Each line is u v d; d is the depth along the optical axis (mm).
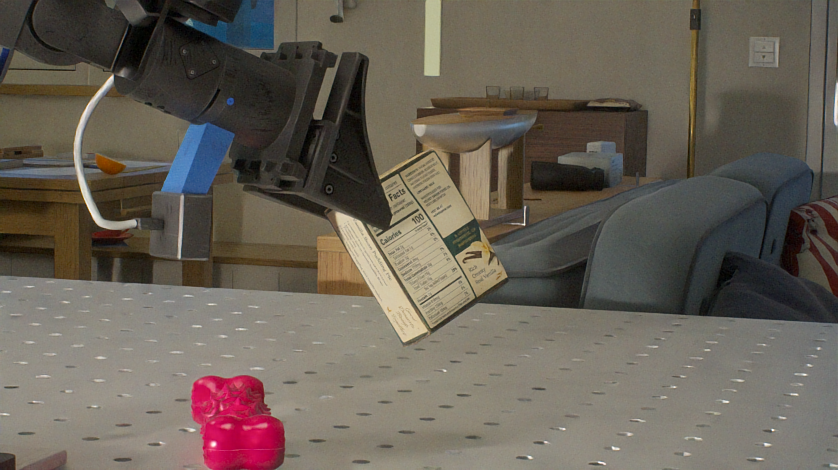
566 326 1863
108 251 5562
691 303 2319
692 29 5245
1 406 1387
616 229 2305
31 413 1363
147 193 4771
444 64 5637
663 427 1353
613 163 3822
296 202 1245
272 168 1186
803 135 5337
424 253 1244
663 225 2300
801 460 1248
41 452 1184
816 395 1497
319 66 1178
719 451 1273
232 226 5891
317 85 1178
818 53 5322
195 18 1159
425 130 2647
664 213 2346
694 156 5294
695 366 1630
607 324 1882
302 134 1173
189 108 1148
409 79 5674
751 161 3477
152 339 1728
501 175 3048
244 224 5879
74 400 1417
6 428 1307
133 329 1789
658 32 5435
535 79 5557
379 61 5698
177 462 1207
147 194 4771
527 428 1340
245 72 1158
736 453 1267
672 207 2393
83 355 1629
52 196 4498
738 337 1809
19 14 1095
